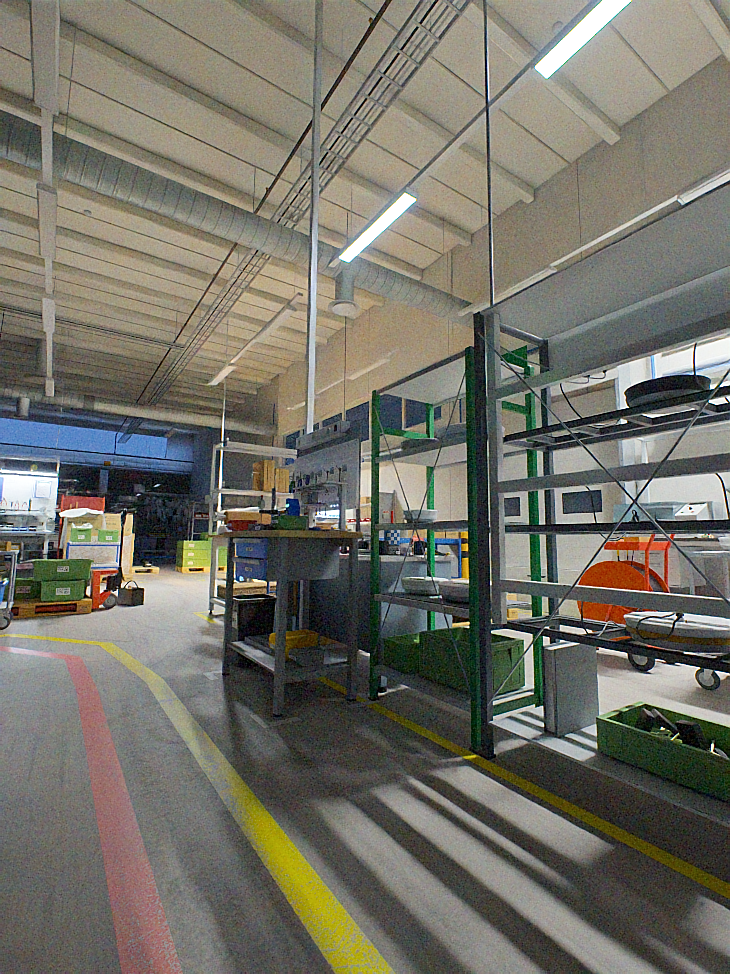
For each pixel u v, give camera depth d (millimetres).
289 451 5643
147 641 3887
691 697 2600
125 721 2183
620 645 1555
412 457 2576
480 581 1936
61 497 10703
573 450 5686
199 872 1199
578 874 1204
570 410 5811
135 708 2352
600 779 1689
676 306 1843
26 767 1738
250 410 15879
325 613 3176
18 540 8299
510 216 6922
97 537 8975
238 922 1043
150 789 1593
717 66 4773
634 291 1861
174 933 1013
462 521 2052
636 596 1455
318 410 11654
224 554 12377
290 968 933
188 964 939
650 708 1716
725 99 4691
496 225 7141
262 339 7321
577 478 1649
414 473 8337
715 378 4583
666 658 1438
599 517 5306
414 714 2306
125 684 2737
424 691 2173
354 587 2556
